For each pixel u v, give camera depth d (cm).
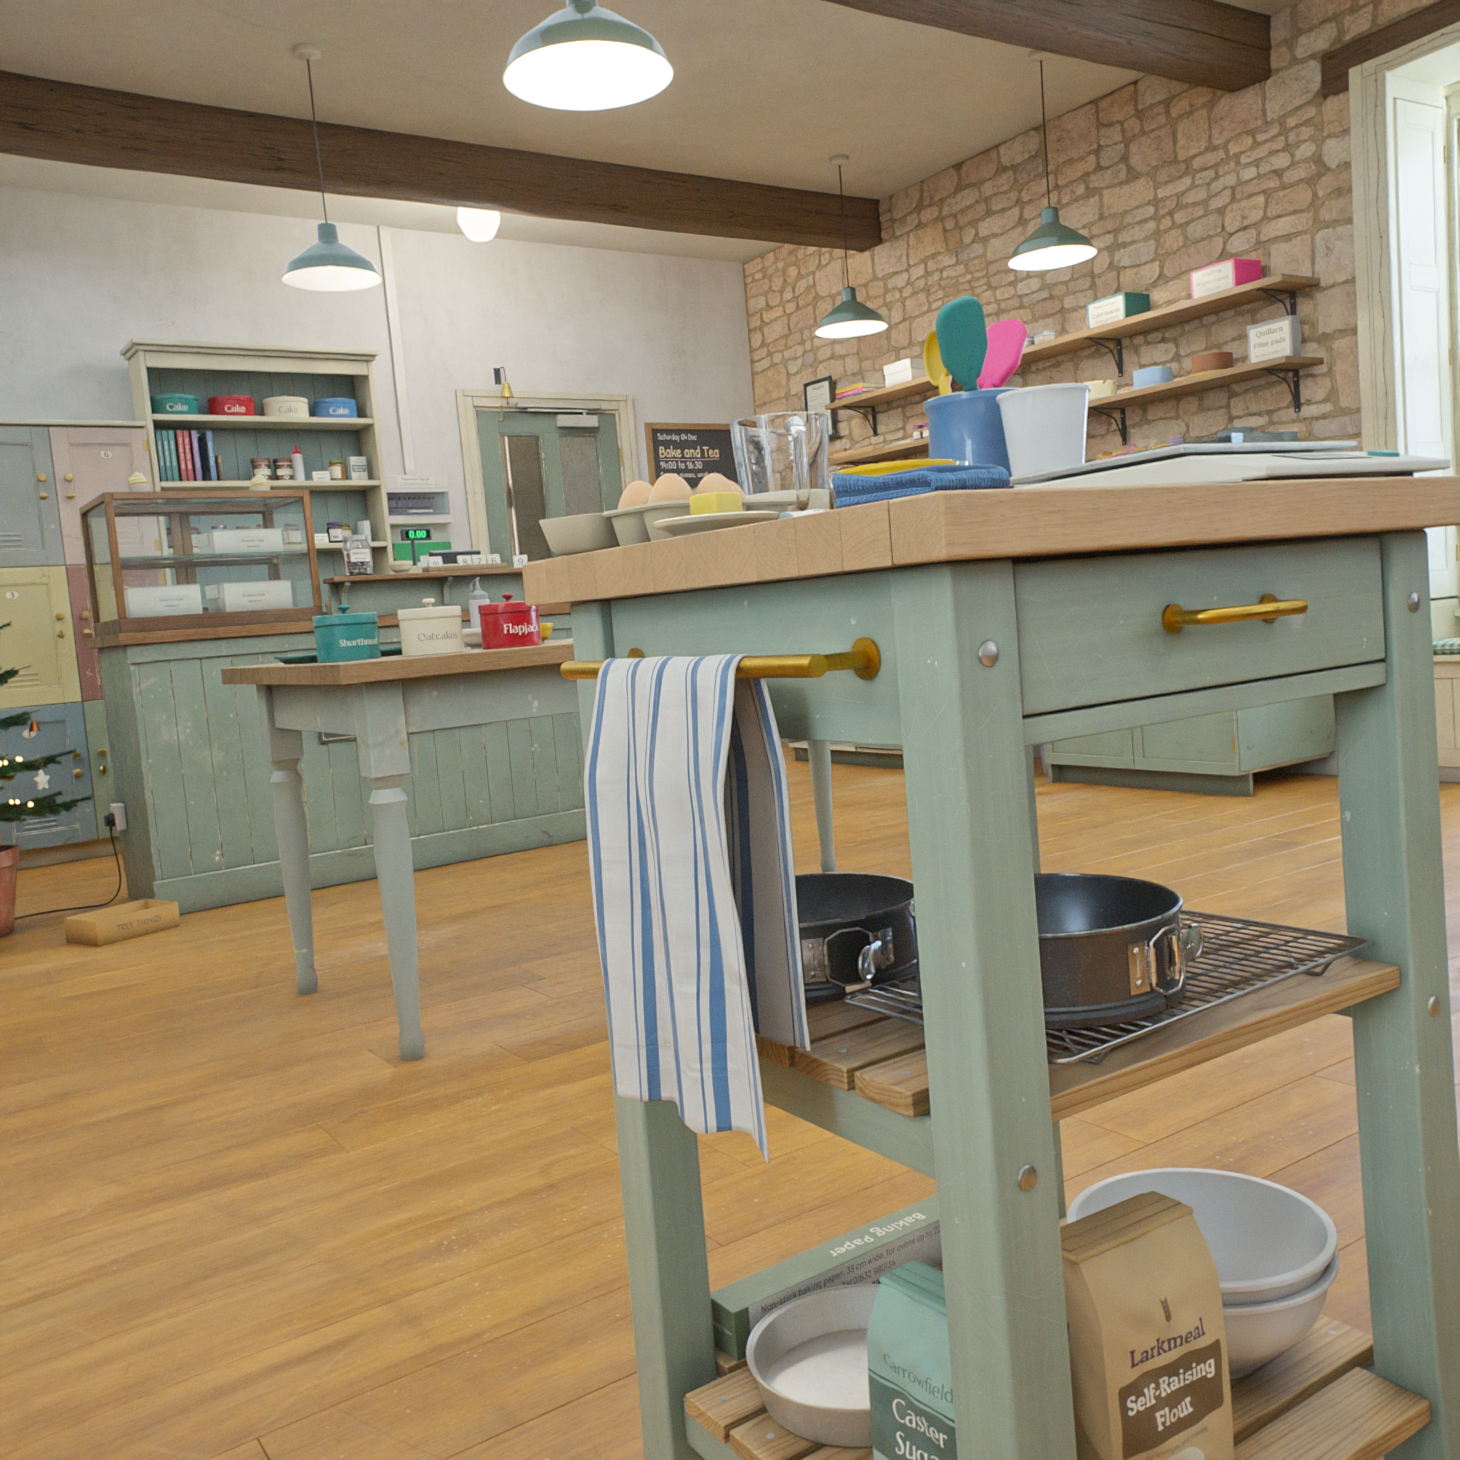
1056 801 524.2
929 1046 89.8
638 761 103.4
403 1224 195.8
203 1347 166.8
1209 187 560.7
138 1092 265.7
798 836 491.4
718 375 822.3
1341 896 341.7
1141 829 452.4
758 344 827.7
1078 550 86.0
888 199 719.3
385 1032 291.0
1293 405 540.0
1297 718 516.4
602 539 122.7
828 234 706.1
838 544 87.1
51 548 571.4
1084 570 91.1
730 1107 99.9
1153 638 95.2
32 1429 154.0
